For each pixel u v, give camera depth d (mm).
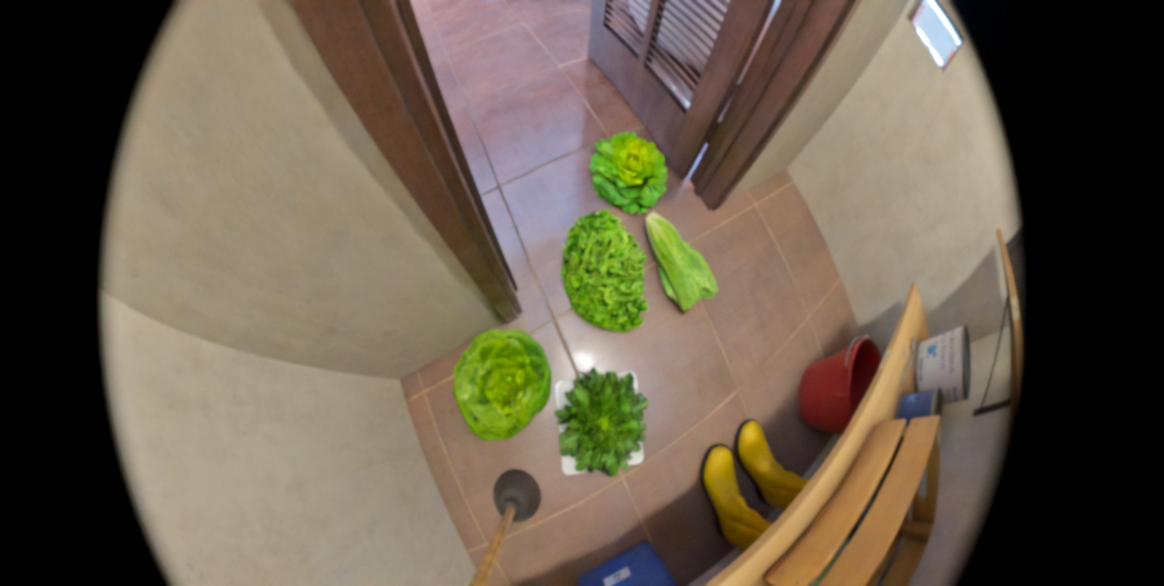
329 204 206
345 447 421
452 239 352
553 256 856
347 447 427
